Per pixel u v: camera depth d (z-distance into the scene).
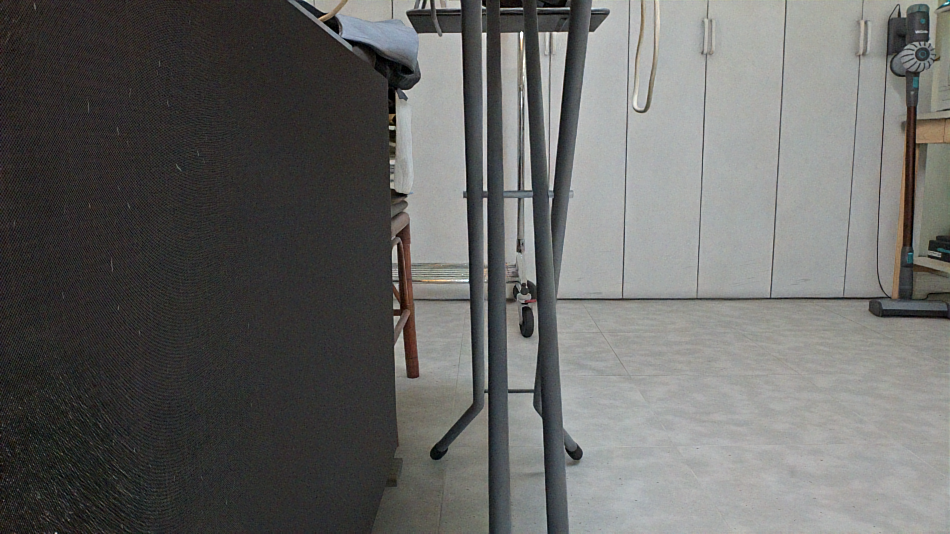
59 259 0.262
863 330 2.267
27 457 0.241
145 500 0.328
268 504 0.518
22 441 0.239
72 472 0.268
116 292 0.303
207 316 0.405
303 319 0.622
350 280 0.843
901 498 1.146
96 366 0.287
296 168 0.597
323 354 0.699
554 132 2.683
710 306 2.654
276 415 0.540
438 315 2.535
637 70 1.082
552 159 2.699
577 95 0.691
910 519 1.077
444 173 2.714
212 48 0.411
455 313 2.566
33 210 0.246
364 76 0.957
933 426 1.451
